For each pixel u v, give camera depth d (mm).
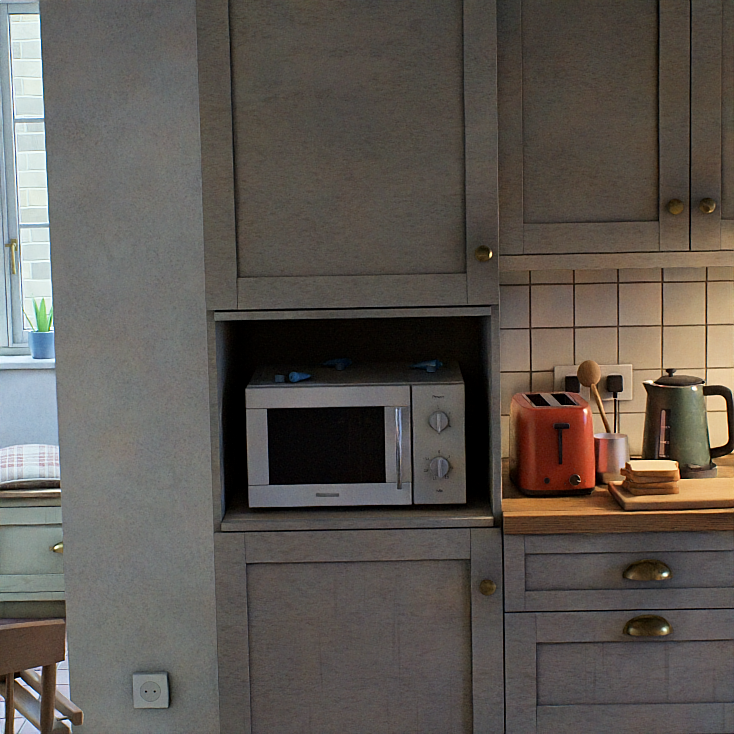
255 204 3815
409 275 3823
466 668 3945
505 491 4107
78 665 4568
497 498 3906
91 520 4517
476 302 3829
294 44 3769
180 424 4481
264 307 3836
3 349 7004
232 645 3936
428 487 3965
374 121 3788
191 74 4365
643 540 3895
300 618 3935
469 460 4461
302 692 3957
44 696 3075
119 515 4514
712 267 4403
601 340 4431
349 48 3769
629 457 4167
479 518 3895
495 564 3905
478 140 3783
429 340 4422
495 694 3944
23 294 7004
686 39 4026
